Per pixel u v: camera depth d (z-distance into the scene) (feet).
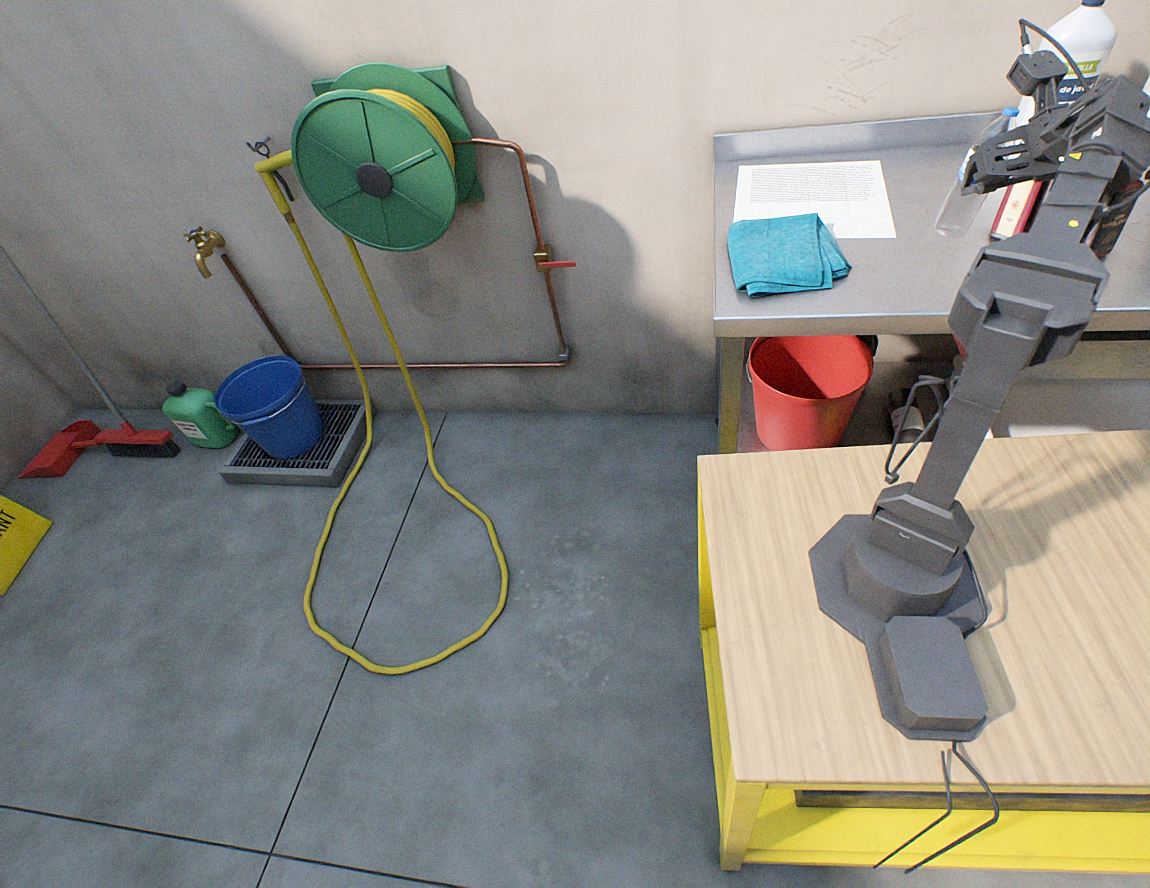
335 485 6.754
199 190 5.573
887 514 2.410
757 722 2.384
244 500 6.861
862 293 3.327
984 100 4.128
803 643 2.565
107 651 5.779
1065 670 2.353
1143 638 2.391
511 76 4.456
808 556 2.831
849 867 3.906
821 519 2.953
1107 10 3.683
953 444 2.018
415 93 4.531
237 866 4.403
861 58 4.052
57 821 4.793
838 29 3.952
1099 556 2.636
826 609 2.620
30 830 4.776
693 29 4.071
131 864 4.510
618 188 4.970
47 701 5.513
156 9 4.474
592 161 4.836
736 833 3.015
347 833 4.446
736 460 3.270
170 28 4.558
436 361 6.769
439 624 5.477
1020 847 3.475
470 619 5.467
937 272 3.357
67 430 8.153
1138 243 3.281
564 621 5.326
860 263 3.512
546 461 6.613
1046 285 1.744
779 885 3.894
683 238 5.216
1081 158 1.996
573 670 5.022
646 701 4.774
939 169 4.093
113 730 5.237
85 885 4.460
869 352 4.713
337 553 6.175
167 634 5.812
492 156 4.926
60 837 4.709
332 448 6.947
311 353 6.972
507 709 4.884
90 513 7.070
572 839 4.223
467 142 4.745
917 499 2.251
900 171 4.148
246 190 5.500
